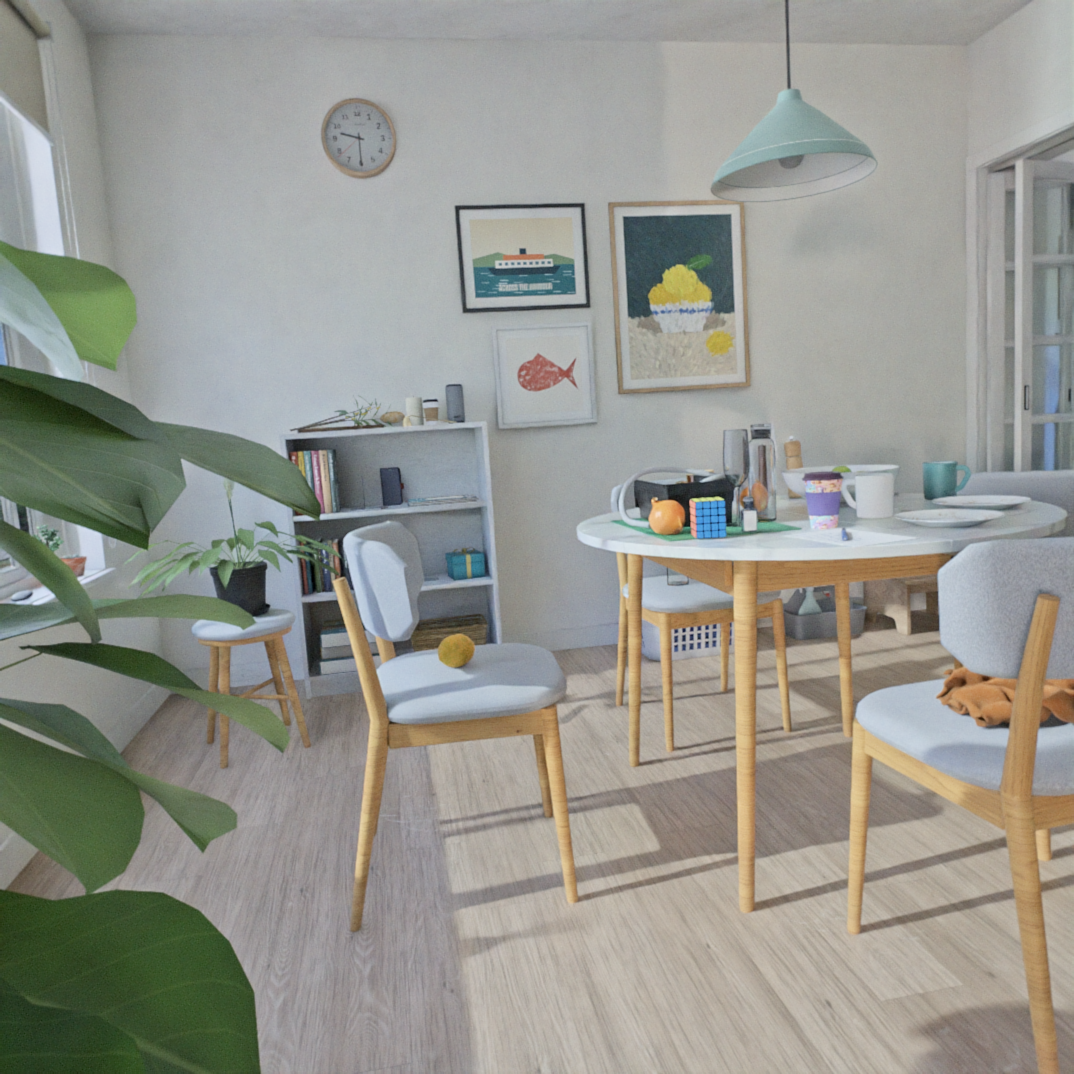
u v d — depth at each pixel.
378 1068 1.322
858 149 1.776
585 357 3.631
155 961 0.608
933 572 1.703
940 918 1.611
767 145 1.789
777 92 3.680
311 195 3.385
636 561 2.325
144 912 0.633
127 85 3.223
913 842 1.899
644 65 3.564
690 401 3.765
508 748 2.633
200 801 0.744
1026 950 1.161
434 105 3.431
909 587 3.600
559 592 3.754
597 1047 1.335
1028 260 3.651
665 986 1.469
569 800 2.234
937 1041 1.300
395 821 2.179
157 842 2.151
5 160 2.665
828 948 1.544
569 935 1.637
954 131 3.847
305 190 3.379
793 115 1.827
